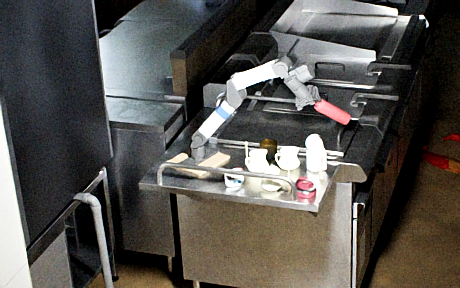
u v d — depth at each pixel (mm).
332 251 4104
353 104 4573
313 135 3780
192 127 4266
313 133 4074
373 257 4817
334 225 4038
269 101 4476
